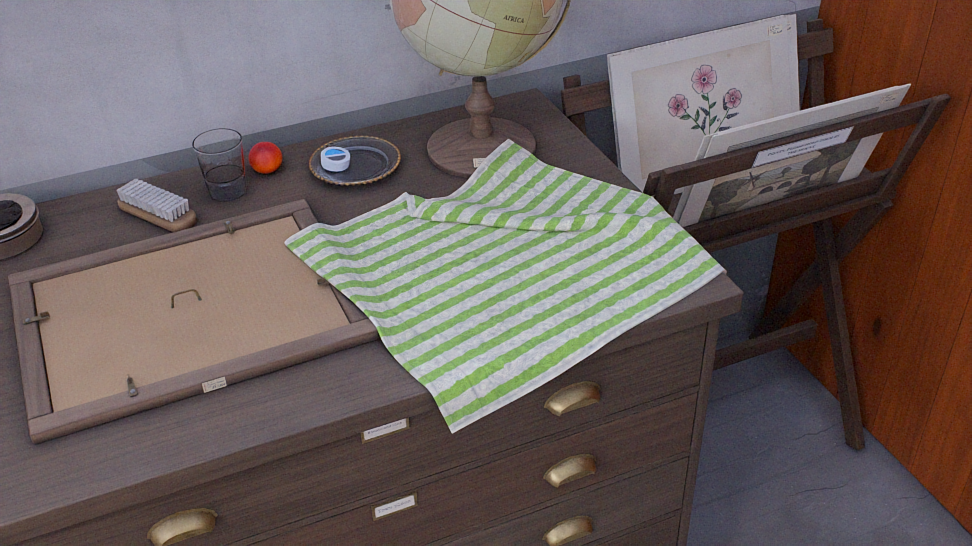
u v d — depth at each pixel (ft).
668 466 5.615
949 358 6.992
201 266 5.133
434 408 4.533
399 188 5.716
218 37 5.699
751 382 8.535
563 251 5.188
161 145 5.928
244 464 4.276
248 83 5.922
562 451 5.173
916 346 7.268
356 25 5.980
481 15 5.019
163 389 4.416
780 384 8.506
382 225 5.417
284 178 5.834
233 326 4.764
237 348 4.643
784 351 8.817
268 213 5.441
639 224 5.255
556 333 4.701
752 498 7.588
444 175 5.806
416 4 5.098
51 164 5.737
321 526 4.782
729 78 6.765
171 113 5.842
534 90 6.559
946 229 6.697
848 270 7.753
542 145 6.028
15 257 5.319
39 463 4.198
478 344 4.662
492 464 5.015
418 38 5.231
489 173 5.723
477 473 5.009
